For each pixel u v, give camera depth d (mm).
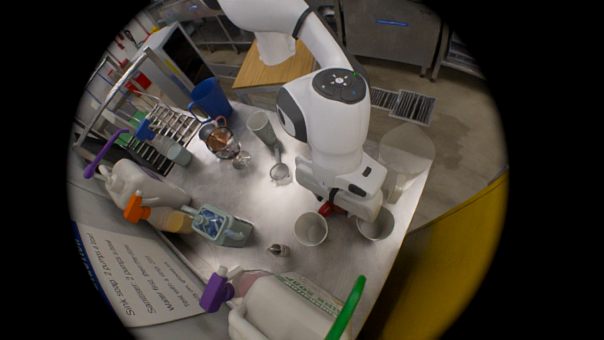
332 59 335
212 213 509
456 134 1329
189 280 460
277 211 600
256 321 284
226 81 2450
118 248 388
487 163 1178
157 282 373
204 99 711
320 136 265
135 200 475
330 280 482
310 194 590
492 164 1161
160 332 257
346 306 176
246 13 301
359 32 1526
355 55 1824
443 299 271
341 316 173
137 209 486
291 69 828
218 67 2667
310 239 532
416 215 1219
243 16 307
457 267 280
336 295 464
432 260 404
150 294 324
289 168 648
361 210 380
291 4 300
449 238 367
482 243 235
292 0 298
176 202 660
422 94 1544
